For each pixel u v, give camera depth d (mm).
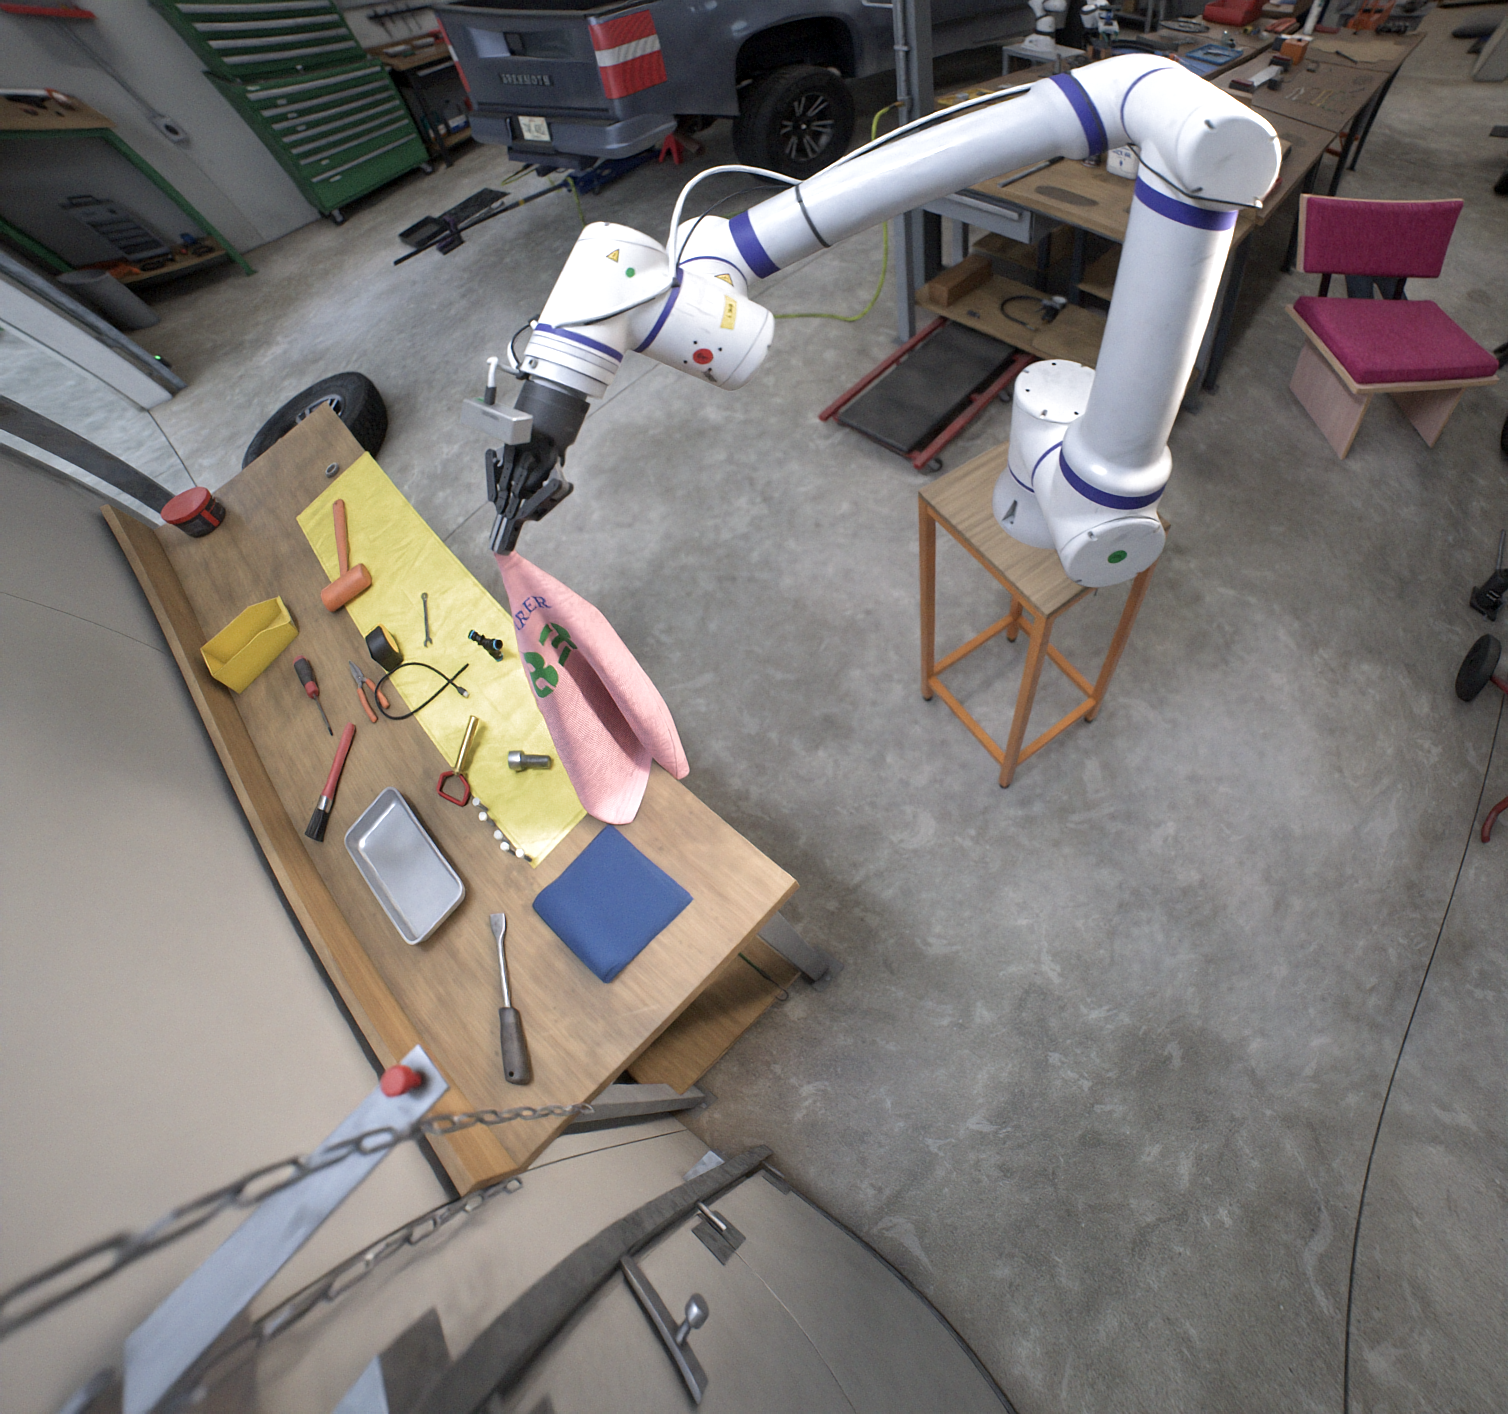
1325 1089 1381
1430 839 1709
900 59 2244
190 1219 488
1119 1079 1479
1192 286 727
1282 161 2329
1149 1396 1131
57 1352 423
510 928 920
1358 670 2051
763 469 2627
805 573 2366
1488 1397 1145
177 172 4287
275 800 1004
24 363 3757
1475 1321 1183
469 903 939
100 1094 509
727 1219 960
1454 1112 1334
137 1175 488
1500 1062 1381
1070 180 2132
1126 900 1749
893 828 1903
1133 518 1017
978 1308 1201
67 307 3114
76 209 3962
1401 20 4244
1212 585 2263
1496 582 2012
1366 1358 1156
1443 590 2192
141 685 966
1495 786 1767
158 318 4066
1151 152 636
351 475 1488
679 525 2506
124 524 1346
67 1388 417
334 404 2839
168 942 636
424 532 1355
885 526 2454
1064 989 1634
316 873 942
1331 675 2052
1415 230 2201
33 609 938
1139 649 2153
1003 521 1363
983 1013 1616
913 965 1698
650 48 2618
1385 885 1658
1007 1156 1391
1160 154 624
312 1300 452
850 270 3338
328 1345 490
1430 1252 1222
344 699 1142
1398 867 1680
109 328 3223
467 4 3086
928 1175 1376
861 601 2297
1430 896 1615
